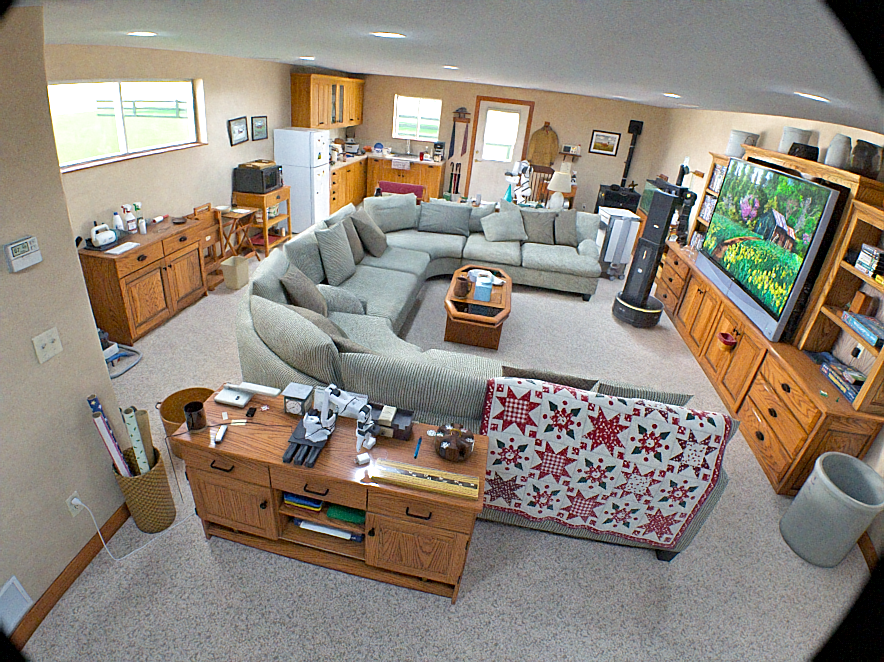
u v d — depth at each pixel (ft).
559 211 18.545
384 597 6.522
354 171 25.807
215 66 14.969
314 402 6.561
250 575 6.602
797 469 8.452
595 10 3.877
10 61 3.994
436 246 16.967
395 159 26.962
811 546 7.146
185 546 6.889
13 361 4.833
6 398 4.783
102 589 6.005
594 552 7.473
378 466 5.693
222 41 9.937
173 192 14.277
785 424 8.938
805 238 9.198
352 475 5.604
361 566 6.698
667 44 4.958
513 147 27.250
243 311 9.429
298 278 10.353
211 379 10.928
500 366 9.669
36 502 5.329
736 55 4.705
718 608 6.523
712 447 6.229
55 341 5.351
